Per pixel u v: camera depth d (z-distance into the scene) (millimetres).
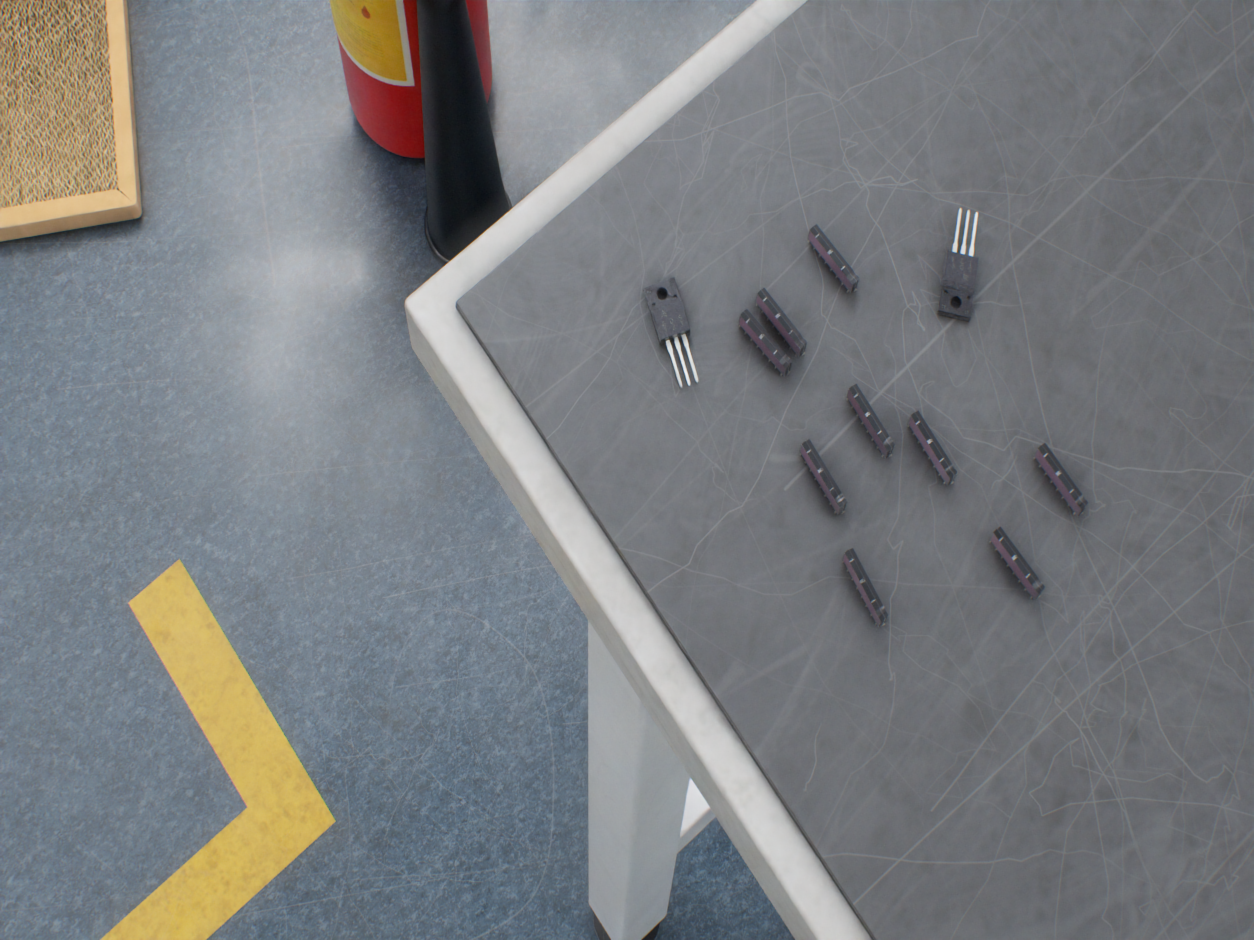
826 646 582
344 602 1469
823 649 581
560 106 1585
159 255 1545
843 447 599
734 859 1419
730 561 589
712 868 1417
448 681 1453
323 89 1587
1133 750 574
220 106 1582
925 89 633
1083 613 585
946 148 627
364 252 1548
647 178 623
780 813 572
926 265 616
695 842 1422
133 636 1460
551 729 1444
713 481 596
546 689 1452
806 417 602
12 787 1428
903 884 563
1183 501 595
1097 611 585
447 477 1497
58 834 1419
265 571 1475
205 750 1437
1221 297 614
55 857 1415
